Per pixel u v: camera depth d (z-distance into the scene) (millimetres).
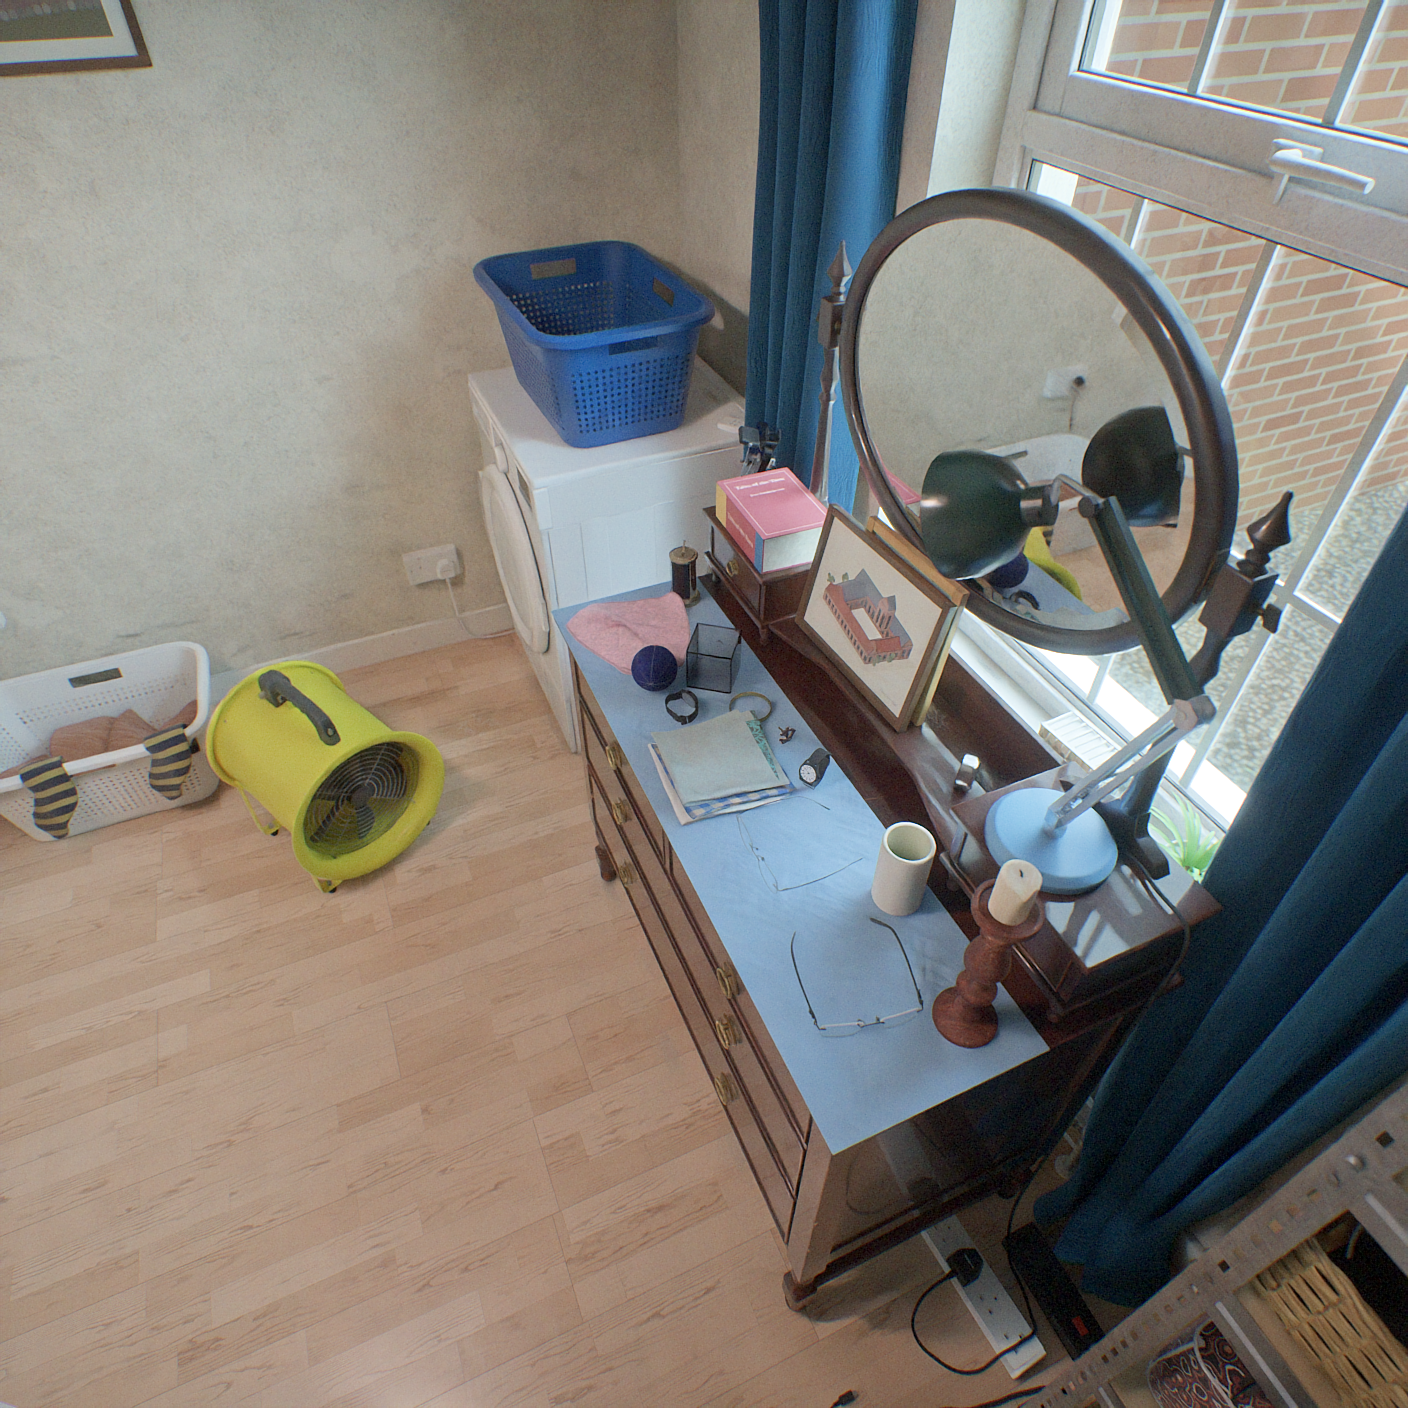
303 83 1829
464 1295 1539
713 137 2018
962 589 1214
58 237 1825
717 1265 1571
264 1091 1793
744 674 1529
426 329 2220
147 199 1844
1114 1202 1421
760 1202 1645
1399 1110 651
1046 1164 1693
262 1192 1658
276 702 2027
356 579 2564
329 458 2321
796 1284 1430
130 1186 1665
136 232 1871
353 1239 1601
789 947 1145
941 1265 1567
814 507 1507
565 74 2003
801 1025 1068
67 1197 1651
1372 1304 842
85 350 1963
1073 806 1087
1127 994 1099
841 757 1389
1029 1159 1491
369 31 1820
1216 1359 1024
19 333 1897
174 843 2246
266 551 2407
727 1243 1596
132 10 1652
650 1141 1723
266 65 1789
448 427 2397
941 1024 1059
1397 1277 858
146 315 1968
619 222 2247
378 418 2308
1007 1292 1542
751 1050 1241
